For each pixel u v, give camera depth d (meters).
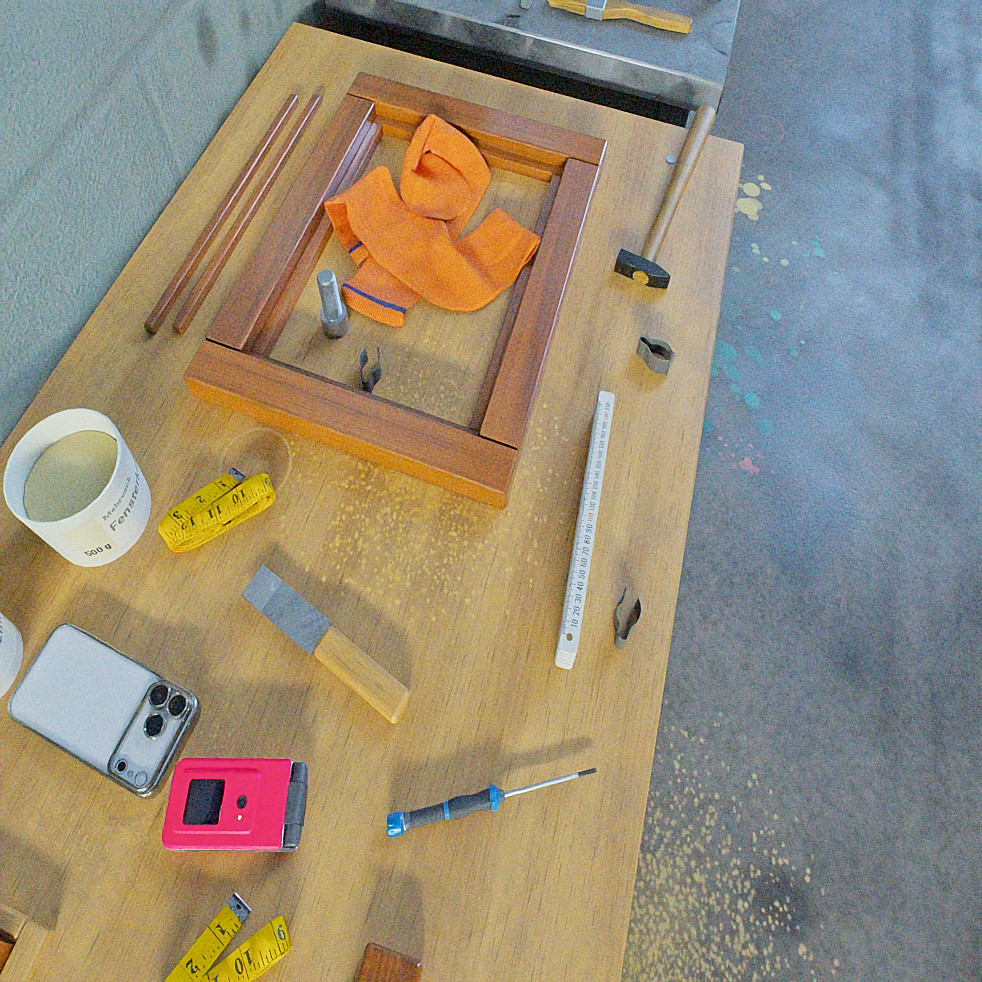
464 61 1.134
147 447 0.686
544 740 0.570
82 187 0.735
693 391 0.734
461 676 0.592
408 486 0.672
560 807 0.548
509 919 0.512
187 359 0.735
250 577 0.627
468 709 0.580
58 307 0.739
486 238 0.819
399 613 0.616
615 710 0.583
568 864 0.530
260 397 0.679
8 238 0.662
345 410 0.675
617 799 0.551
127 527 0.620
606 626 0.615
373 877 0.522
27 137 0.658
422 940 0.505
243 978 0.475
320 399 0.680
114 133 0.761
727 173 0.891
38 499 0.594
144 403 0.709
